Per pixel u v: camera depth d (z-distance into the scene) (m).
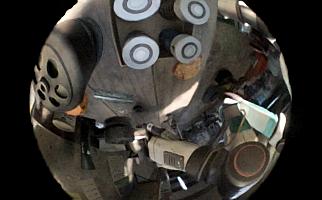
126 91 0.177
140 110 0.250
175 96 0.259
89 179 0.141
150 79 0.171
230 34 0.682
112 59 0.106
